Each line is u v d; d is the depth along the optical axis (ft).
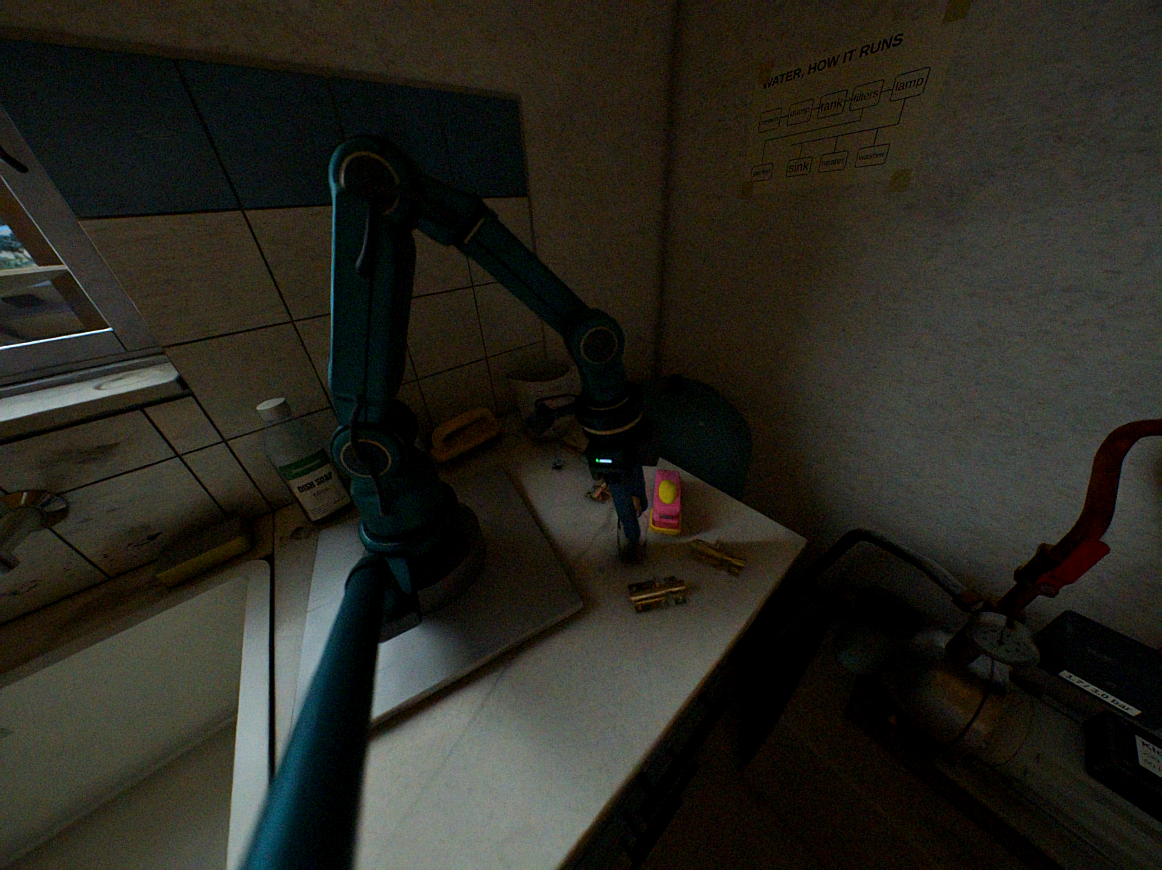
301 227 1.520
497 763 0.922
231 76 1.231
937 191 1.716
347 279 0.795
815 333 2.411
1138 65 1.206
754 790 2.669
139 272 1.263
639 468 1.279
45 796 1.290
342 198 0.718
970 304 1.768
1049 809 1.485
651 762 1.526
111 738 1.370
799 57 1.936
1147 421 1.313
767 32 2.003
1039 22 1.326
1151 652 1.286
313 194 1.505
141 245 1.242
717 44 2.223
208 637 1.484
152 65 1.114
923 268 1.861
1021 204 1.527
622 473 1.040
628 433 1.015
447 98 1.686
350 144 0.692
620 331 0.902
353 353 0.880
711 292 2.928
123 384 1.402
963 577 2.209
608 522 1.662
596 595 1.340
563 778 0.888
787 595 2.307
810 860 2.358
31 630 1.320
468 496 1.817
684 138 2.623
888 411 2.229
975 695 1.646
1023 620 1.498
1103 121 1.299
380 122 1.558
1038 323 1.611
